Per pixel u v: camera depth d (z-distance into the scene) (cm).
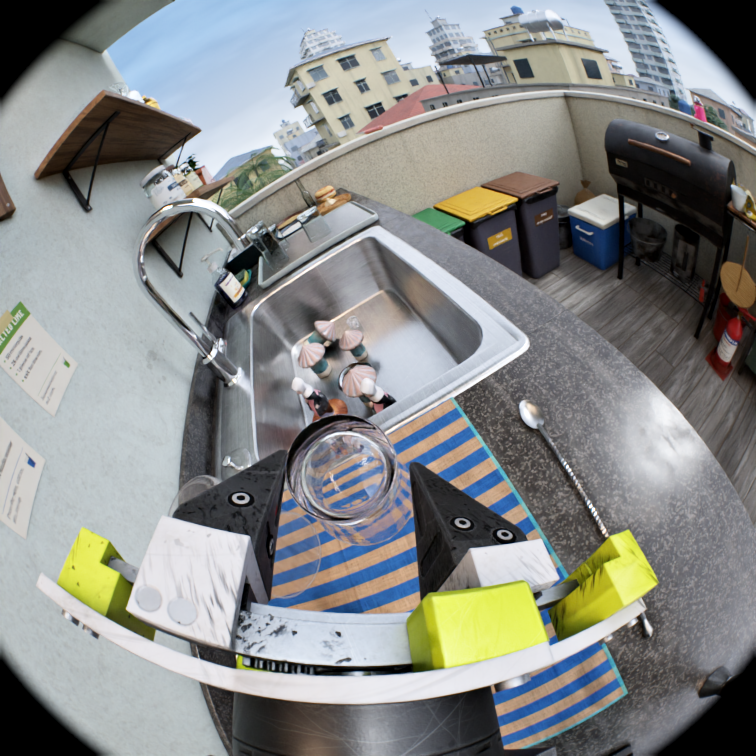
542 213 135.9
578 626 5.1
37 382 19.7
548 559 6.1
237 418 51.5
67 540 15.7
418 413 36.8
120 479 28.6
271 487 9.2
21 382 16.8
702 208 51.2
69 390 25.4
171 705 11.1
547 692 12.2
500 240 140.9
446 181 148.5
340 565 28.8
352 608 25.1
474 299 44.8
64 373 25.2
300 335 89.3
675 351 99.1
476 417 33.6
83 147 24.9
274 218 135.4
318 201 126.7
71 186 28.9
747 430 55.3
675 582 12.4
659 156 57.2
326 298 85.0
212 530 5.6
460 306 45.4
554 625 6.0
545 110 122.9
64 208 28.0
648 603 13.0
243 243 43.6
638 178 77.1
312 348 70.4
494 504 26.7
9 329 15.5
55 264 26.1
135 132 41.0
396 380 65.3
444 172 144.4
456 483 29.8
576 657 13.5
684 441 19.6
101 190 41.4
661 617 11.1
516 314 40.1
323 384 74.1
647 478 20.3
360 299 88.3
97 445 27.2
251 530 6.9
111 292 40.9
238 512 7.5
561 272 162.7
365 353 73.2
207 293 85.4
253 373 59.2
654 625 11.0
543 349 34.8
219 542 5.4
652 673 7.1
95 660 8.2
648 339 111.0
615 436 24.6
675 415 21.6
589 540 20.3
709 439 69.5
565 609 5.9
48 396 21.2
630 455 22.6
